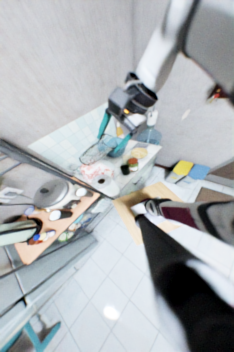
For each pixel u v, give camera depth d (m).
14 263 0.480
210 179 1.241
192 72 0.530
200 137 0.825
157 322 0.734
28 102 0.379
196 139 0.858
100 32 0.414
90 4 0.350
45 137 0.494
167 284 0.052
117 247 1.058
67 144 0.607
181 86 0.602
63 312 0.855
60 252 0.688
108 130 0.807
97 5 0.364
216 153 0.882
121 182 0.653
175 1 0.074
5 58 0.292
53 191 0.491
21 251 0.515
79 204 0.616
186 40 0.078
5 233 0.395
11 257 0.498
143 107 0.154
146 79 0.122
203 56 0.068
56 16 0.314
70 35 0.358
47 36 0.323
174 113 0.759
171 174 1.146
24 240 0.507
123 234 1.121
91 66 0.462
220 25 0.055
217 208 0.090
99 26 0.401
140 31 0.495
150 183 1.445
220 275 0.050
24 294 0.402
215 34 0.058
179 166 1.082
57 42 0.346
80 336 0.763
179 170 1.051
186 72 0.541
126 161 0.666
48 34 0.322
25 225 0.510
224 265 0.836
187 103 0.662
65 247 0.758
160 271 0.056
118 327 0.754
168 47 0.098
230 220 0.064
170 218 0.201
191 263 0.055
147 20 0.458
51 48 0.344
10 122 0.375
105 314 0.804
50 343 0.771
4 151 0.171
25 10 0.272
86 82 0.485
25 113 0.391
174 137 0.953
